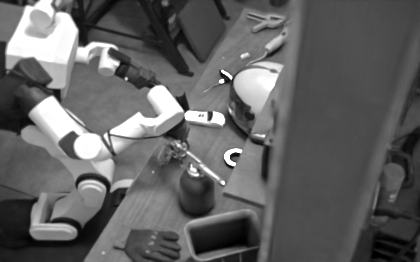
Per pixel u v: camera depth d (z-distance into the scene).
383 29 0.466
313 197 0.650
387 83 0.502
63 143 1.558
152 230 1.655
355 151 0.574
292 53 0.519
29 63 1.587
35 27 1.727
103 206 2.633
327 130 0.569
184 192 1.655
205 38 3.723
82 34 3.709
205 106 2.079
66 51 1.725
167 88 1.666
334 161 0.596
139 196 1.771
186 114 2.007
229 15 4.107
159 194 1.777
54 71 1.692
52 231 2.366
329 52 0.503
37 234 2.384
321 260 0.731
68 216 2.366
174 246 1.623
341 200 0.635
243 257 1.533
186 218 1.711
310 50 0.509
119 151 1.611
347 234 0.676
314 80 0.531
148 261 1.602
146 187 1.798
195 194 1.639
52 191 2.907
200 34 3.677
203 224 1.543
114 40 3.870
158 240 1.633
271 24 2.423
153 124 1.592
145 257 1.611
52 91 1.726
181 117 1.634
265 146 1.179
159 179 1.822
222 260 1.464
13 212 2.385
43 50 1.660
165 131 1.638
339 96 0.533
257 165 1.281
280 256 0.762
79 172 2.153
